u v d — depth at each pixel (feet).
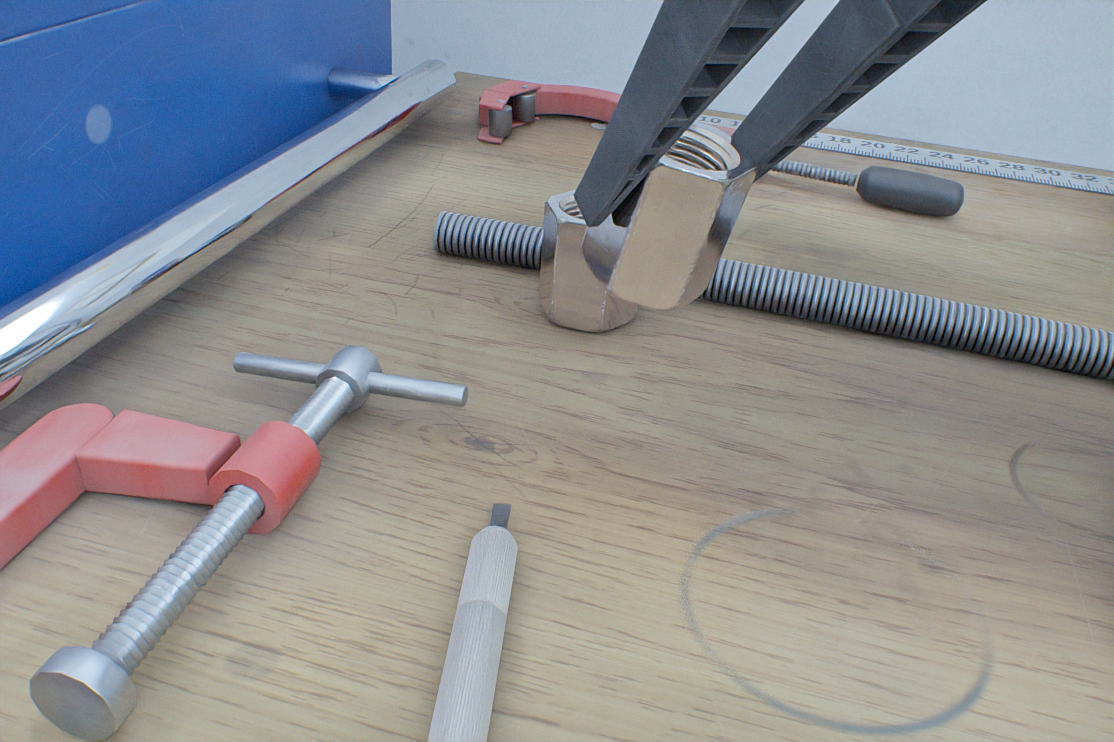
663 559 0.921
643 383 1.179
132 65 1.324
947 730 0.777
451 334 1.246
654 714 0.770
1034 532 0.992
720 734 0.759
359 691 0.770
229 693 0.760
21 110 1.159
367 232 1.487
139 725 0.730
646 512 0.977
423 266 1.403
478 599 0.805
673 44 0.734
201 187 1.528
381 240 1.466
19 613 0.813
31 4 1.141
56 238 1.255
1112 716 0.800
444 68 1.865
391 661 0.797
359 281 1.351
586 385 1.167
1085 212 1.766
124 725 0.729
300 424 0.968
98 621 0.811
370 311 1.282
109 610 0.822
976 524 0.996
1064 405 1.202
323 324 1.245
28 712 0.733
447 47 2.519
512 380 1.165
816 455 1.078
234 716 0.742
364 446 1.037
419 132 1.885
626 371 1.200
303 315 1.261
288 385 1.124
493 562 0.842
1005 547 0.969
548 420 1.100
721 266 1.338
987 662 0.840
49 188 1.226
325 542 0.909
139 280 1.110
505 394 1.139
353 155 1.544
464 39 2.497
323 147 1.471
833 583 0.909
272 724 0.739
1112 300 1.463
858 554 0.946
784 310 1.330
